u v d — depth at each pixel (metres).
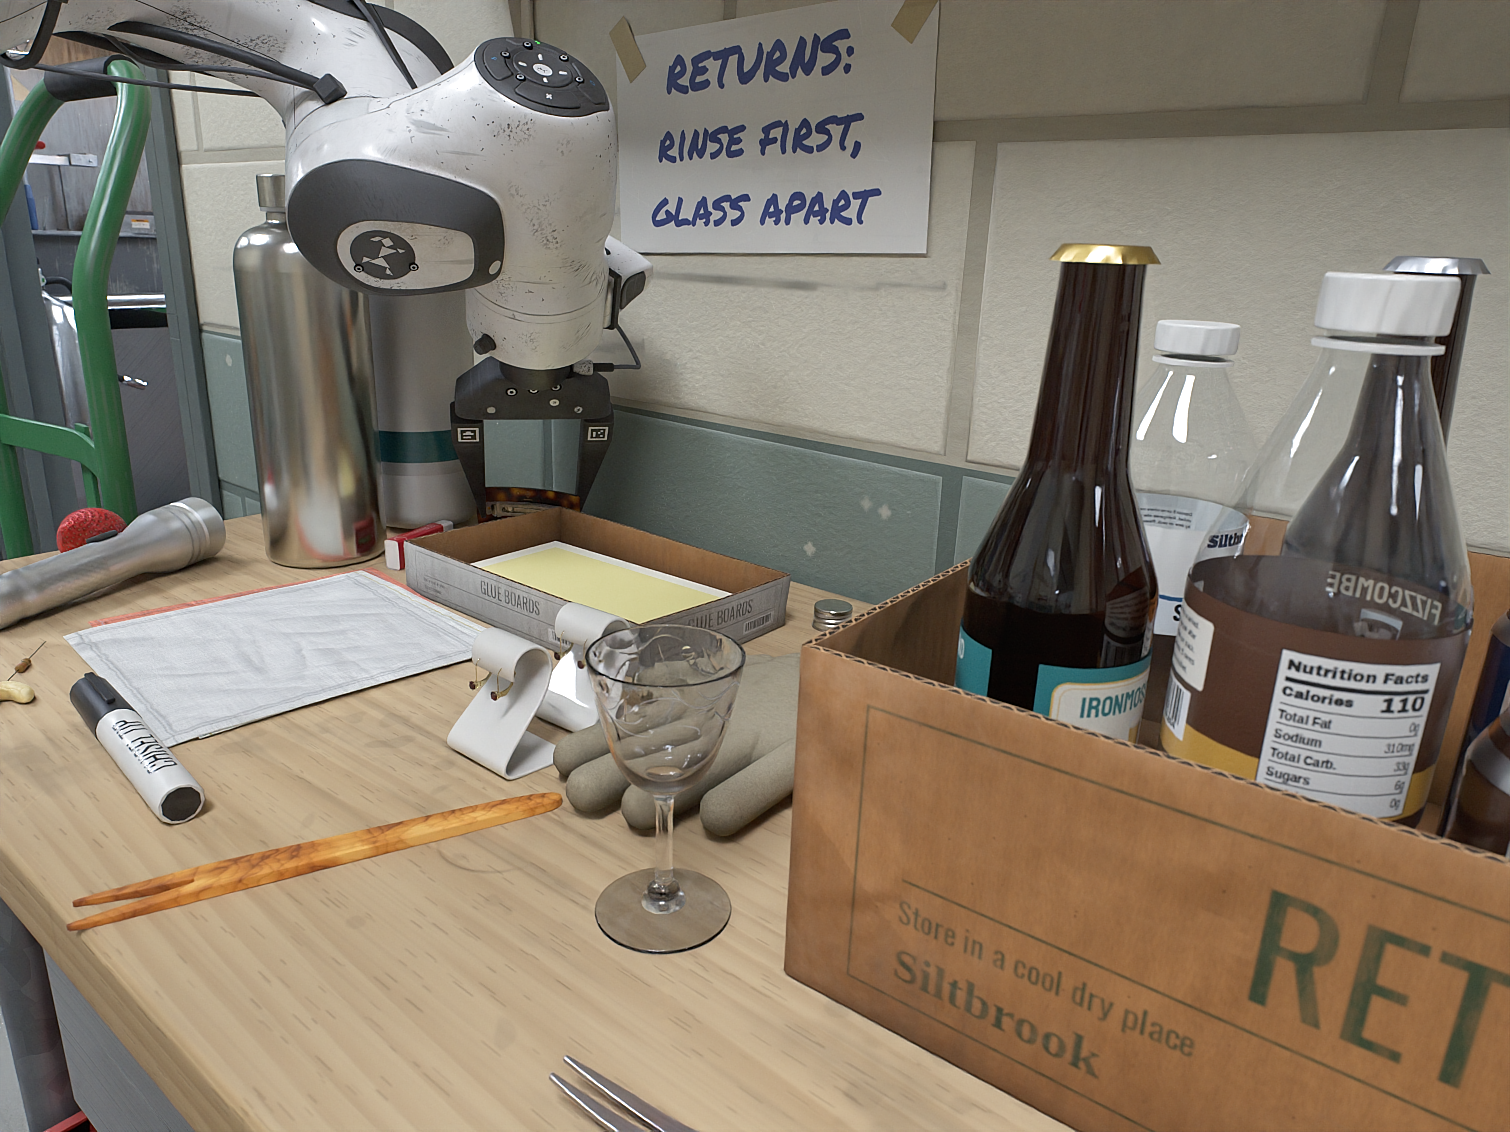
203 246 1.232
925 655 0.376
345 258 0.543
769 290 0.719
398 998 0.329
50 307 2.204
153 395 2.716
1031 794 0.272
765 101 0.685
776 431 0.744
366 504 0.735
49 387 1.999
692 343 0.775
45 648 0.580
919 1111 0.293
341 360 0.696
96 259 0.827
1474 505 0.487
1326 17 0.481
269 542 0.729
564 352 0.645
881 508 0.700
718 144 0.717
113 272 2.603
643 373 0.814
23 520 1.085
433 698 0.537
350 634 0.604
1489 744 0.268
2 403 1.048
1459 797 0.276
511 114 0.516
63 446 0.998
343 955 0.347
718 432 0.778
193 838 0.409
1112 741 0.256
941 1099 0.298
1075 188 0.571
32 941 0.721
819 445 0.722
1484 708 0.363
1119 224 0.561
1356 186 0.489
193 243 1.247
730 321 0.747
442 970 0.342
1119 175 0.555
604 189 0.569
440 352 0.776
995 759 0.276
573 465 0.890
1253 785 0.237
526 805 0.432
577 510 0.816
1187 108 0.528
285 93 0.582
